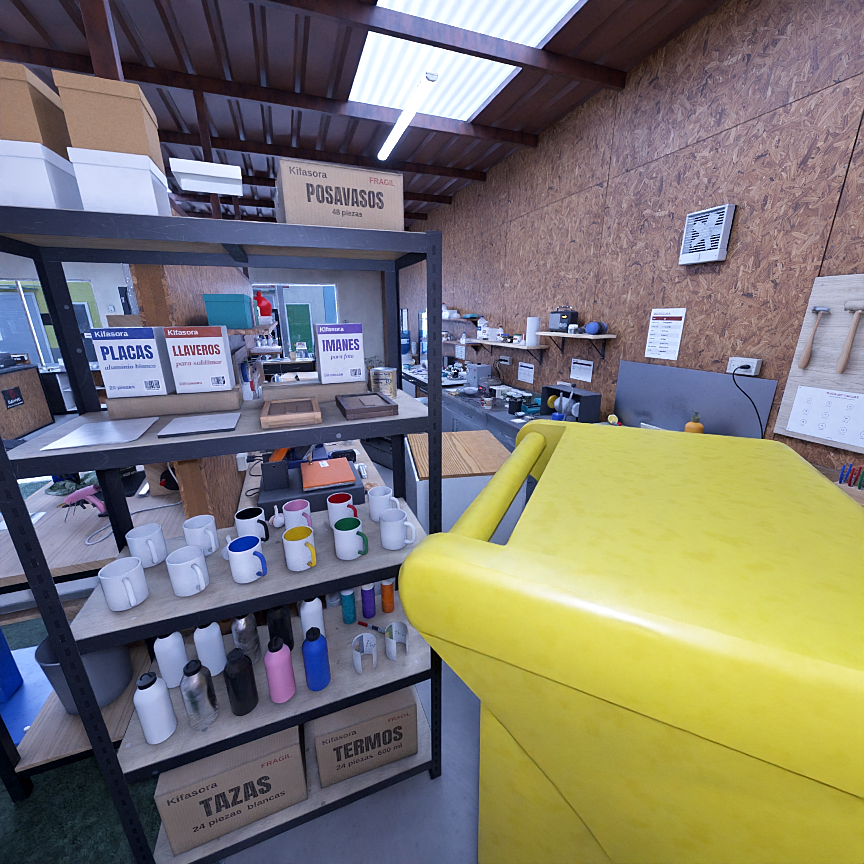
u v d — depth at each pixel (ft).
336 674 3.934
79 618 2.883
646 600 1.422
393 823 4.105
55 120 2.244
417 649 4.219
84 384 3.334
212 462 4.341
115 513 3.697
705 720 1.333
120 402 3.114
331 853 3.881
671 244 6.821
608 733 1.589
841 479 4.778
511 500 2.653
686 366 6.810
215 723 3.472
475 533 2.111
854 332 4.639
